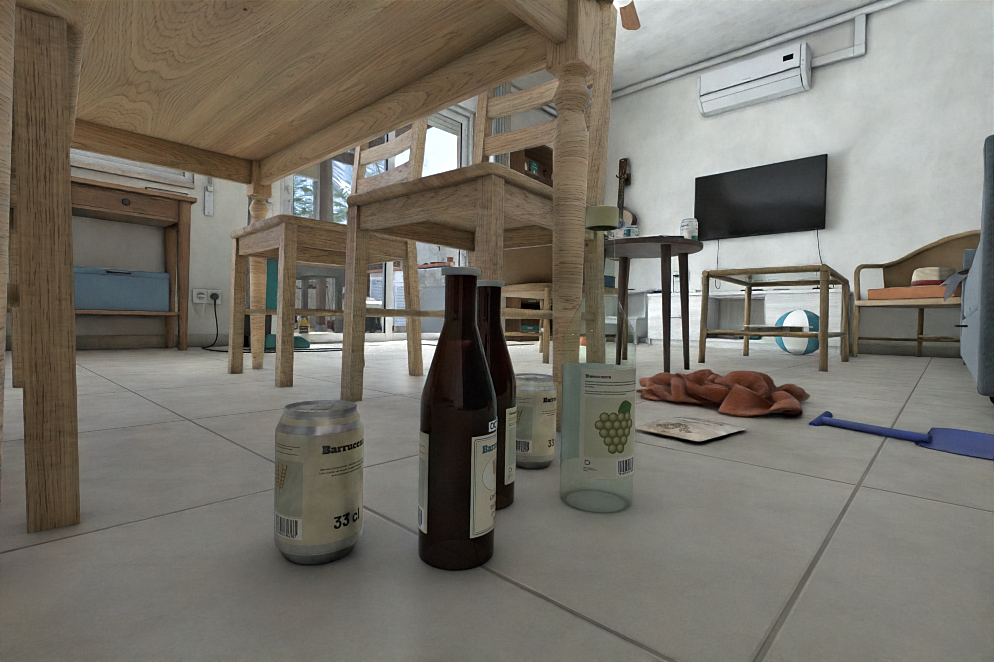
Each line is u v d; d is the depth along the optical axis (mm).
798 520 465
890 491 553
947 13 3234
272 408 982
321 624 293
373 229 1067
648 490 540
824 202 3633
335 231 1392
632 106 4775
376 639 280
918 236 3334
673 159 4497
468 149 4506
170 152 1505
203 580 339
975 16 3144
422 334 4189
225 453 654
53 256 413
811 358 2895
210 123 1358
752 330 2412
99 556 370
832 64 3666
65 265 418
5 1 320
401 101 1128
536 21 739
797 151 3822
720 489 548
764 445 755
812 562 382
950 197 3225
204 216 2887
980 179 3129
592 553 390
